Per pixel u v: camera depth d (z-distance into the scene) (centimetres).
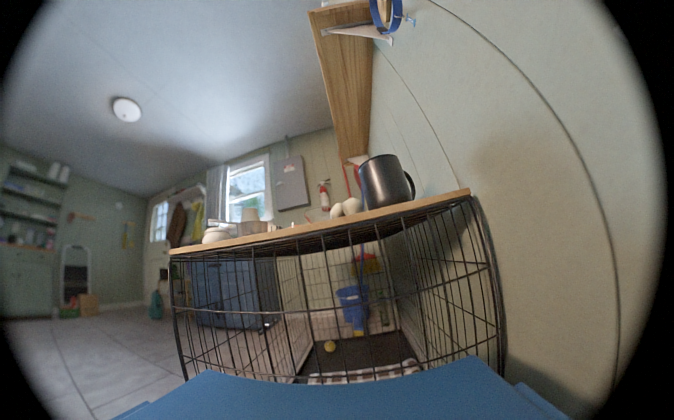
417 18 19.6
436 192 35.6
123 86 79.6
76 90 54.1
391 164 29.0
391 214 22.8
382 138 68.7
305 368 68.1
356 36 40.1
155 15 50.1
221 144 193.7
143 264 220.0
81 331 58.2
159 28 58.8
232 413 10.0
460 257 29.1
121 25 42.5
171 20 58.3
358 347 81.7
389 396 11.2
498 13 7.5
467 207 25.3
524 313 12.5
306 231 24.0
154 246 222.5
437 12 15.0
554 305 8.4
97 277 135.8
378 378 50.7
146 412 6.6
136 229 225.6
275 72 124.1
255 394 13.4
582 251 6.2
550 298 9.1
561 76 5.3
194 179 235.3
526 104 9.8
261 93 141.5
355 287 150.3
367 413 9.7
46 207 77.0
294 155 204.8
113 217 184.0
